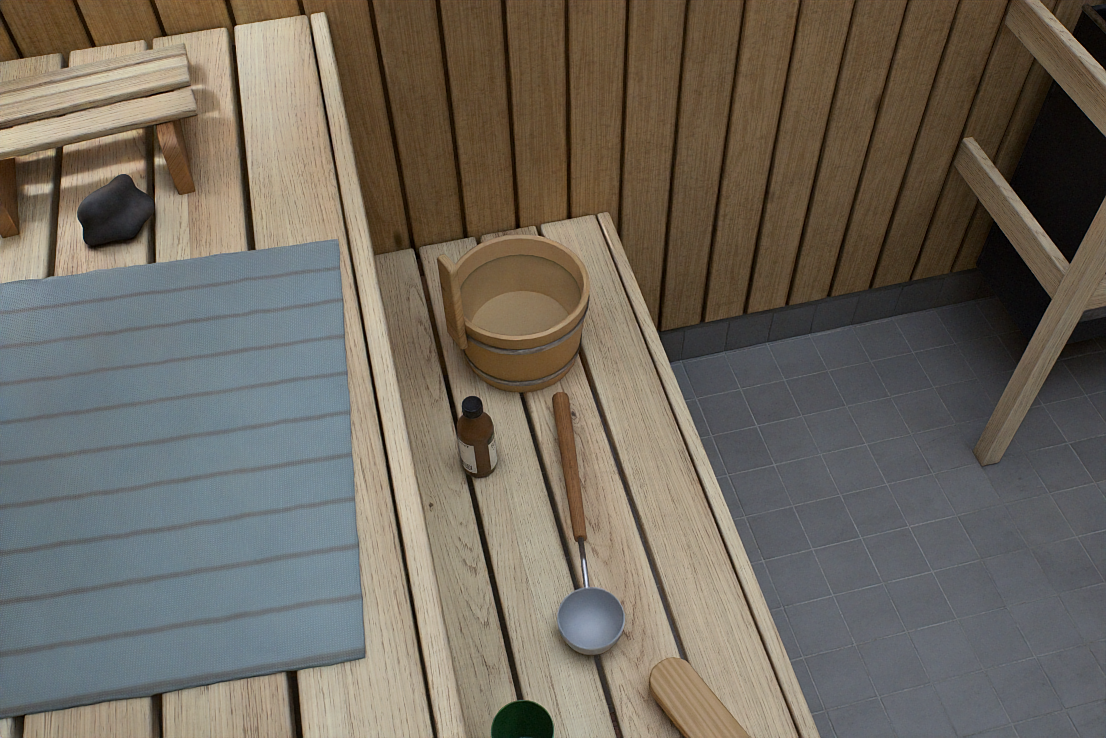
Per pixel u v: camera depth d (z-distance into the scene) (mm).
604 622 1408
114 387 1064
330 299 1129
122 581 930
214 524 965
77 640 897
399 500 979
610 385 1660
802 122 1859
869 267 2222
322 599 913
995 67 1868
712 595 1434
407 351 1713
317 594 917
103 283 1152
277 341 1096
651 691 1316
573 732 1324
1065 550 2019
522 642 1399
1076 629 1922
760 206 1999
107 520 969
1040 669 1875
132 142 1307
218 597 918
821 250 2141
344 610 908
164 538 957
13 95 1276
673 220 1972
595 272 1812
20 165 1285
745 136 1852
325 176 1260
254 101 1352
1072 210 1878
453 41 1567
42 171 1277
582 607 1414
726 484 2128
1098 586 1972
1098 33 1723
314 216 1217
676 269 2080
